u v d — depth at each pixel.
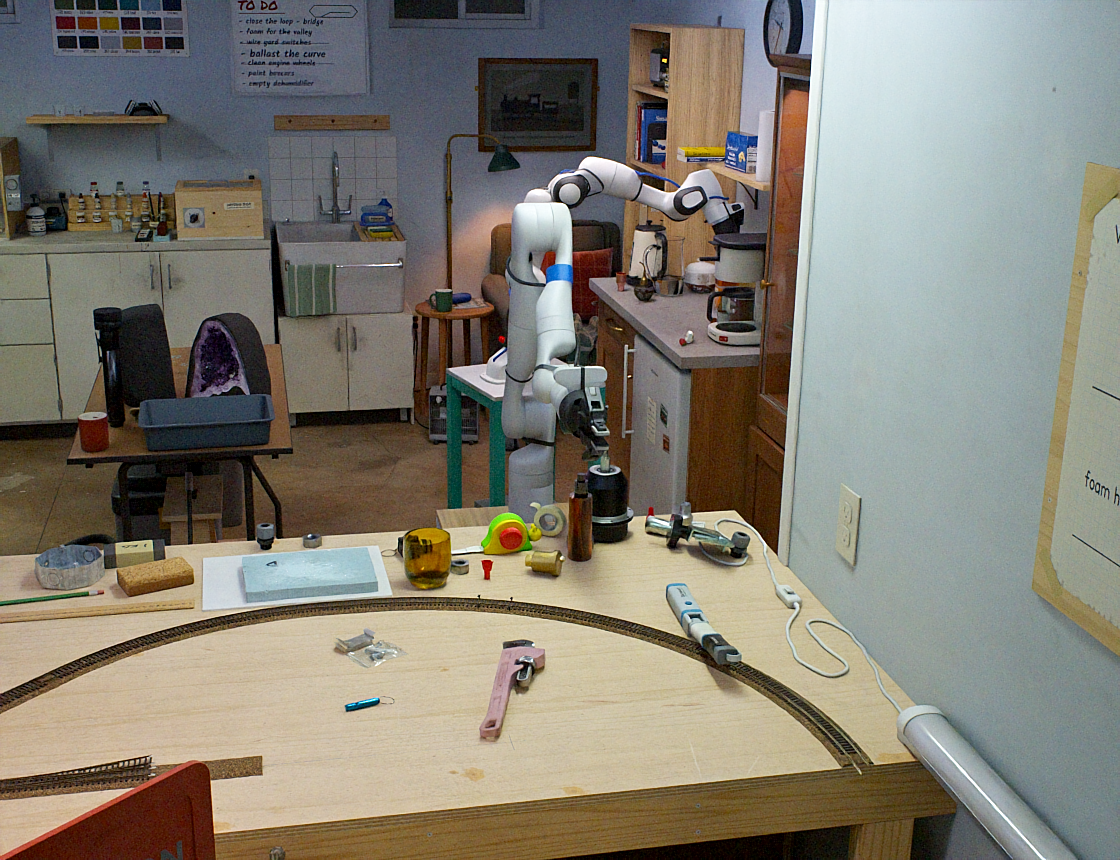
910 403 1.952
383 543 2.514
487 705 1.956
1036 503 1.645
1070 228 1.549
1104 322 1.485
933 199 1.857
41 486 5.781
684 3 6.128
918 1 1.871
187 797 1.345
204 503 4.339
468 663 2.076
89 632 2.154
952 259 1.815
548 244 2.624
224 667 2.051
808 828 1.832
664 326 4.755
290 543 2.507
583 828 1.759
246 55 6.581
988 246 1.724
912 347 1.938
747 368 4.426
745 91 5.433
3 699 1.939
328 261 6.366
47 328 6.175
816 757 1.838
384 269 6.433
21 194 6.130
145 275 6.194
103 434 3.923
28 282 6.099
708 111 5.466
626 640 2.158
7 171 6.169
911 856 2.020
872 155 2.032
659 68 5.729
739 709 1.957
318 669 2.050
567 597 2.305
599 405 2.291
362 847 1.701
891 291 1.993
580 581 2.368
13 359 6.184
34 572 2.366
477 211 7.042
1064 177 1.556
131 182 6.654
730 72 5.438
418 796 1.735
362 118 6.771
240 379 4.239
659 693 1.998
